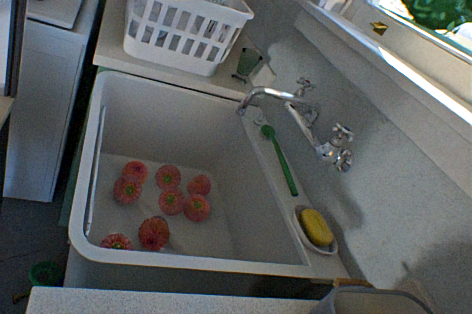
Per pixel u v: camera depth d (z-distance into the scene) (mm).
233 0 1212
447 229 546
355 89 797
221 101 1123
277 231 879
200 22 1505
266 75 1168
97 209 976
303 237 715
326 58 920
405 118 643
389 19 832
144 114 1107
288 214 781
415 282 558
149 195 1090
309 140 803
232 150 1213
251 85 1240
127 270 583
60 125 1271
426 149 592
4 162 1119
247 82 1250
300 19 1055
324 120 873
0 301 1175
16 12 840
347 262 711
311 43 976
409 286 564
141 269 586
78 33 1072
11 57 905
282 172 910
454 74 655
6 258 1296
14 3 820
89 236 899
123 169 1086
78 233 554
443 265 540
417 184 608
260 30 1329
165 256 578
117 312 448
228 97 1165
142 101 1078
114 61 1029
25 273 1277
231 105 1137
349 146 776
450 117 539
